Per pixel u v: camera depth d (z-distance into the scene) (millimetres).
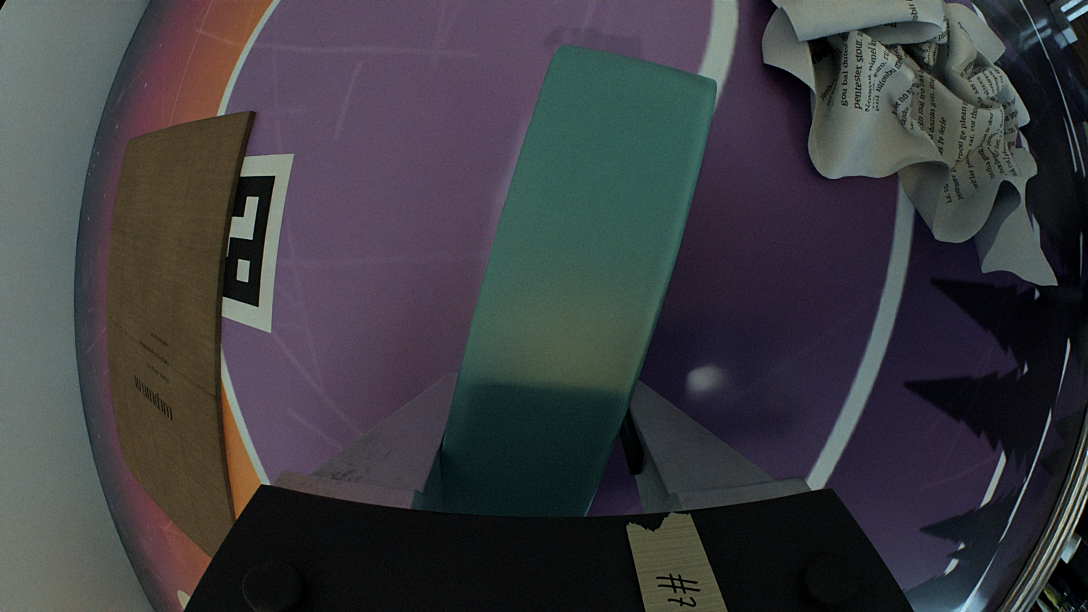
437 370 139
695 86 59
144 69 177
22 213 112
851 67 81
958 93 73
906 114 83
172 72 165
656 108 60
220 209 151
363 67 135
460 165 131
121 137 186
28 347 148
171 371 170
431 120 132
